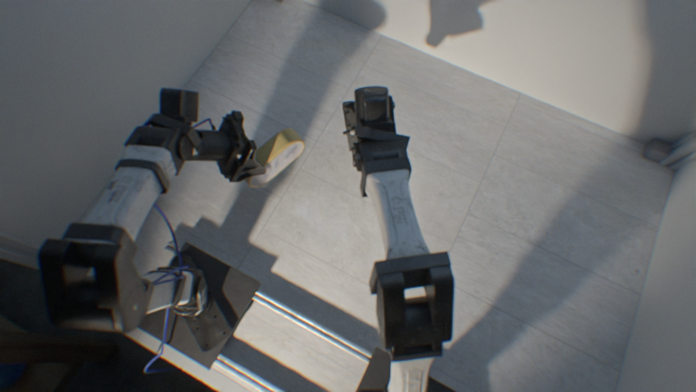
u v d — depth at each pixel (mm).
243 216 1010
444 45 1128
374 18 1168
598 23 878
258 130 1094
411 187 1041
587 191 1042
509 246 991
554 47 974
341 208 1020
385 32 1193
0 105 714
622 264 978
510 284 959
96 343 1465
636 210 1026
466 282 960
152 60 985
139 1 876
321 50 1186
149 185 604
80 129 886
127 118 996
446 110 1121
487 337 918
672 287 866
